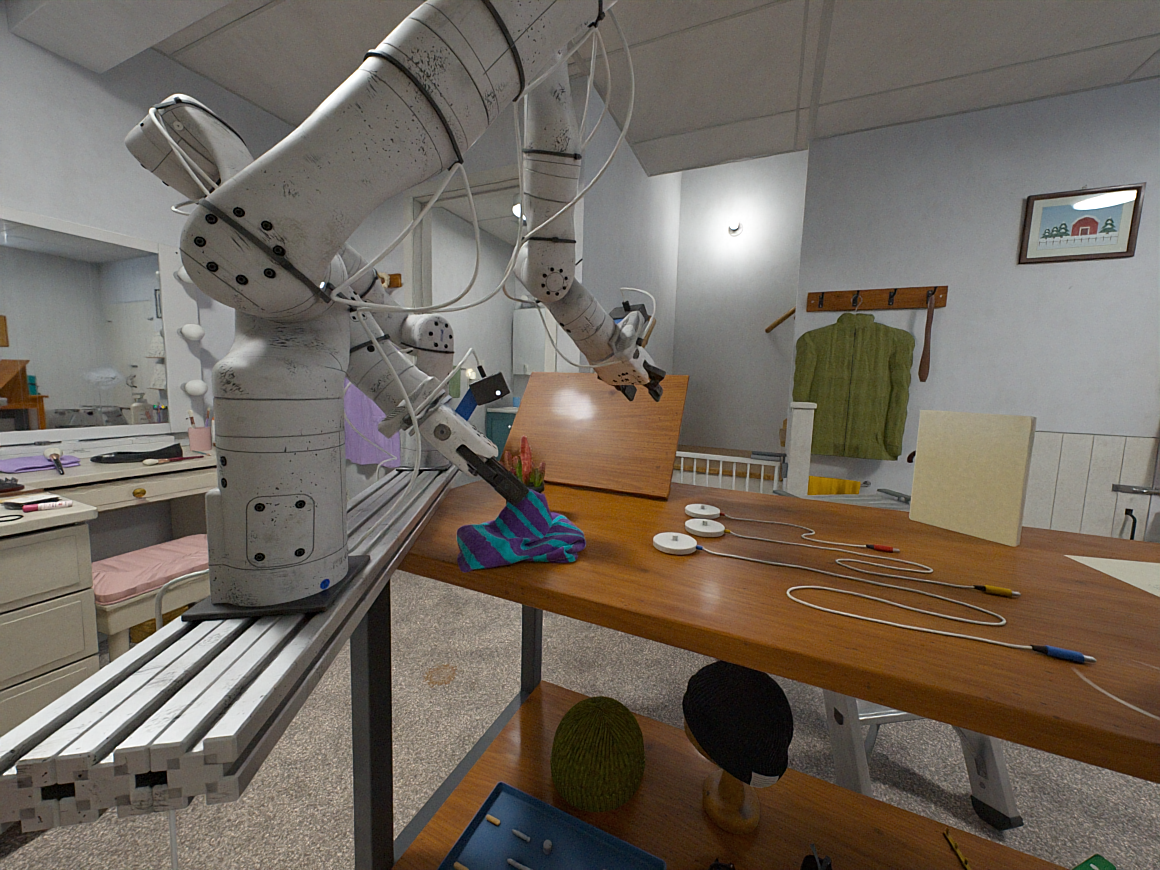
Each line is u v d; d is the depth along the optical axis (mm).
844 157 2093
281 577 344
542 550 549
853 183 2086
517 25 351
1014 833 1045
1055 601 489
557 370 1896
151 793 222
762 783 752
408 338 861
